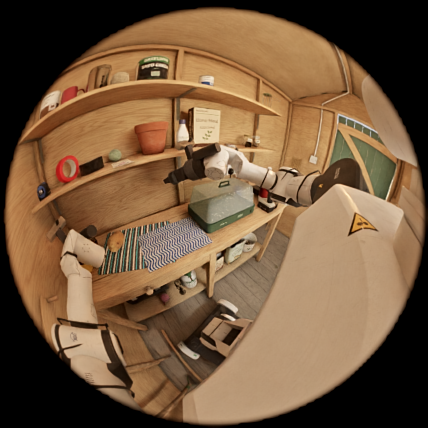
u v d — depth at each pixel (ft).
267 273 4.418
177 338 2.458
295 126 3.695
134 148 1.759
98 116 1.009
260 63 1.395
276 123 3.497
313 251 0.194
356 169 0.331
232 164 1.467
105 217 1.979
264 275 4.353
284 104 3.162
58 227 0.587
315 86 1.736
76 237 0.609
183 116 1.935
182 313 3.150
